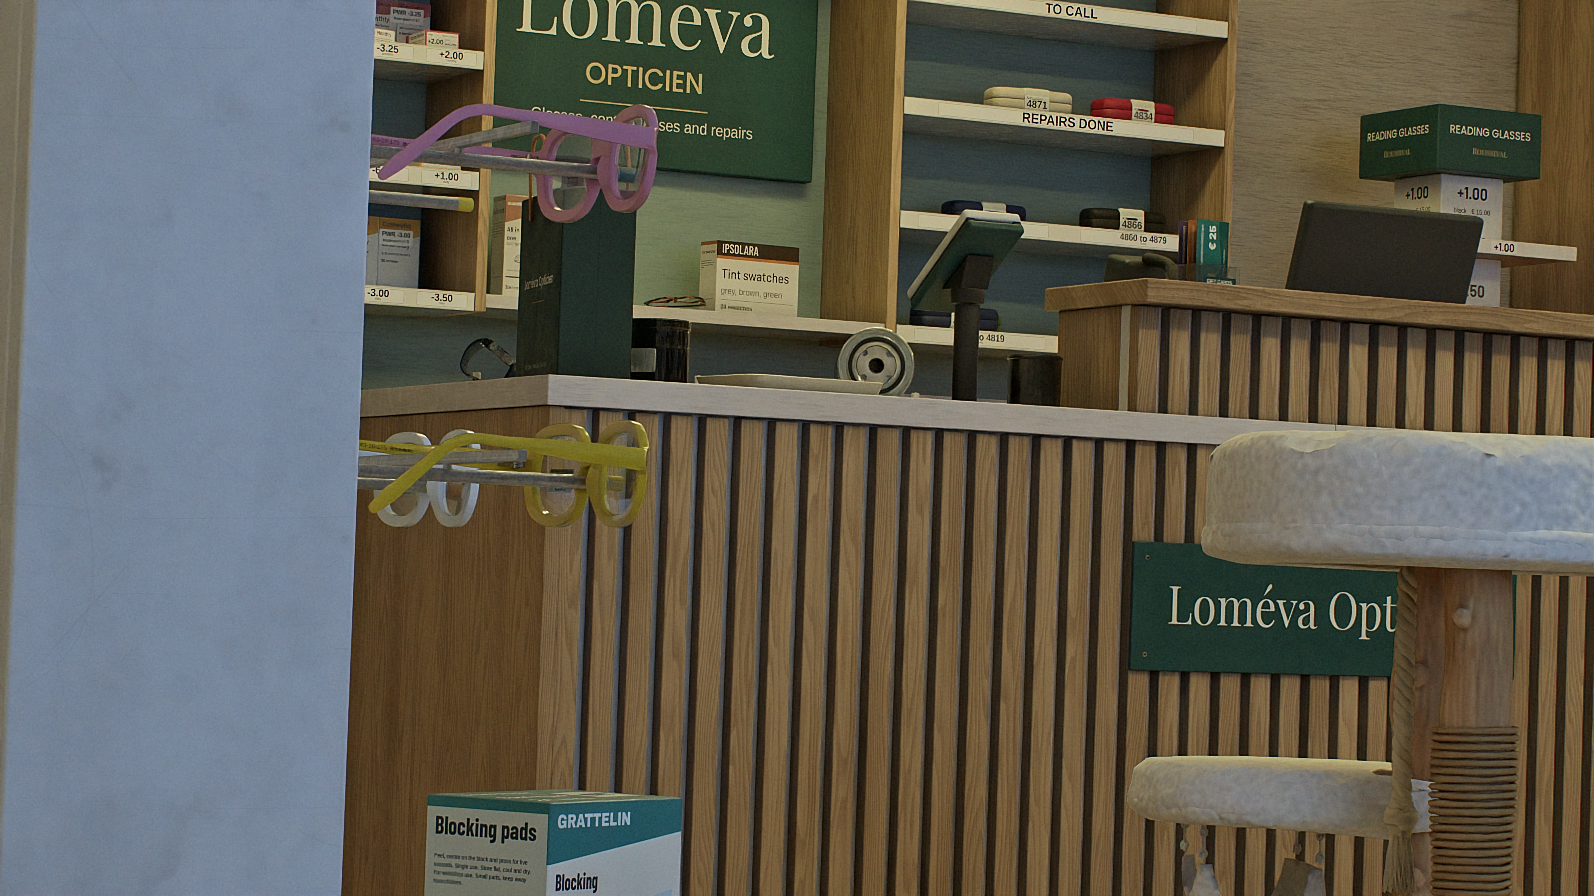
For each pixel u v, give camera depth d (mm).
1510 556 3265
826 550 4607
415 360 6608
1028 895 4732
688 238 6859
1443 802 3348
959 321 4865
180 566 1332
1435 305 5002
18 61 1325
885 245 6782
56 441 1312
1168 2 7299
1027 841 4734
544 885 1841
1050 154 7220
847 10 6946
